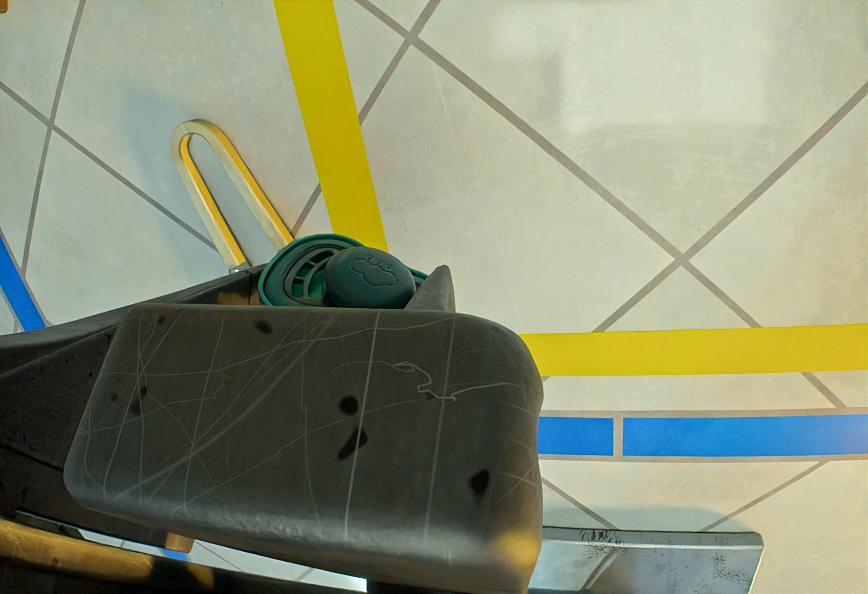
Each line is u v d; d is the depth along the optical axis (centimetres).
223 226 29.4
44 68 27.4
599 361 29.1
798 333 25.7
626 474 32.9
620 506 34.5
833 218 22.5
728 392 28.3
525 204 25.6
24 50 27.0
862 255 23.0
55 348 7.7
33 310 38.1
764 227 23.5
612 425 31.2
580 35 21.3
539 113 23.3
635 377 29.2
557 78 22.4
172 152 27.4
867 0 17.9
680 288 26.0
